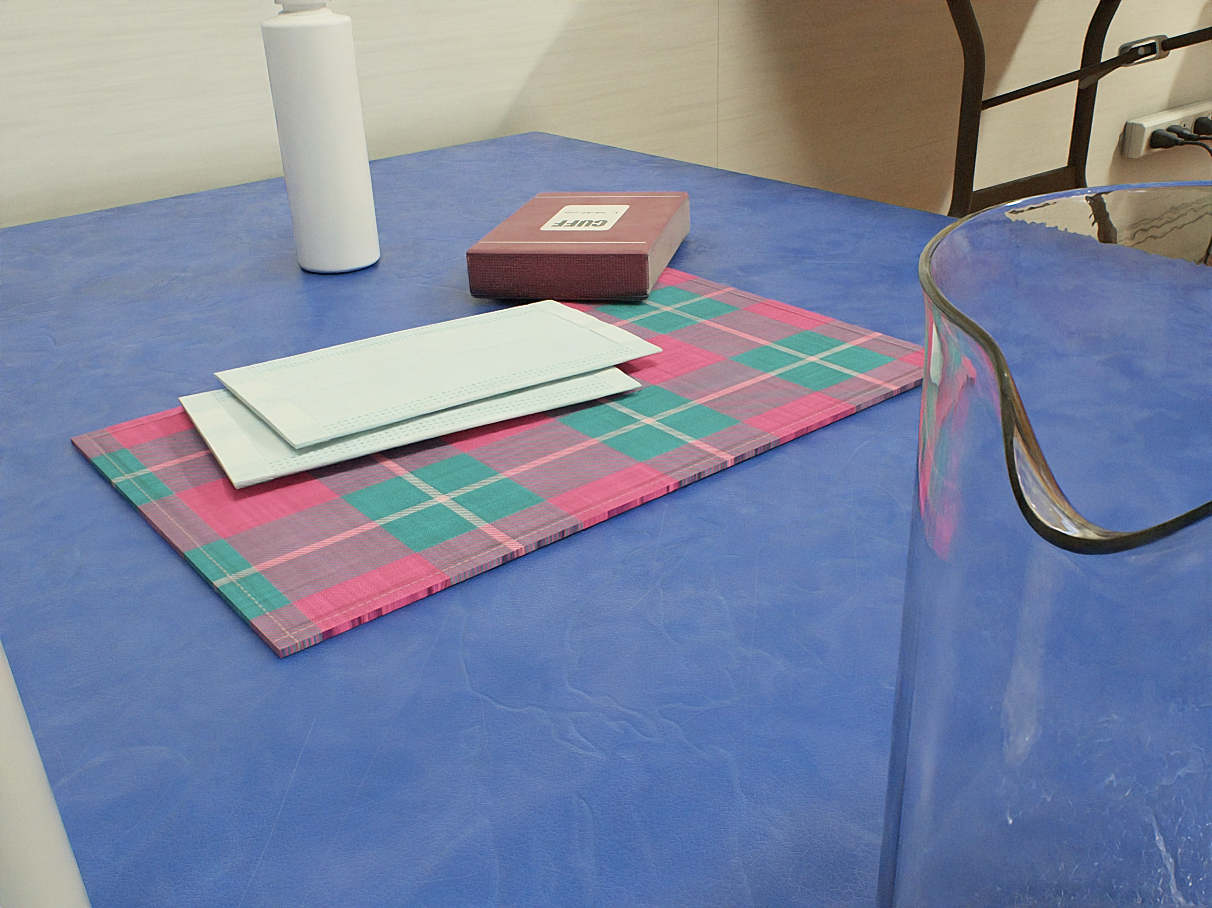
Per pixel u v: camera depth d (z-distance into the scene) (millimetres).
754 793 289
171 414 508
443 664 342
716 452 455
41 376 564
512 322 568
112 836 283
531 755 305
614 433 474
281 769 303
